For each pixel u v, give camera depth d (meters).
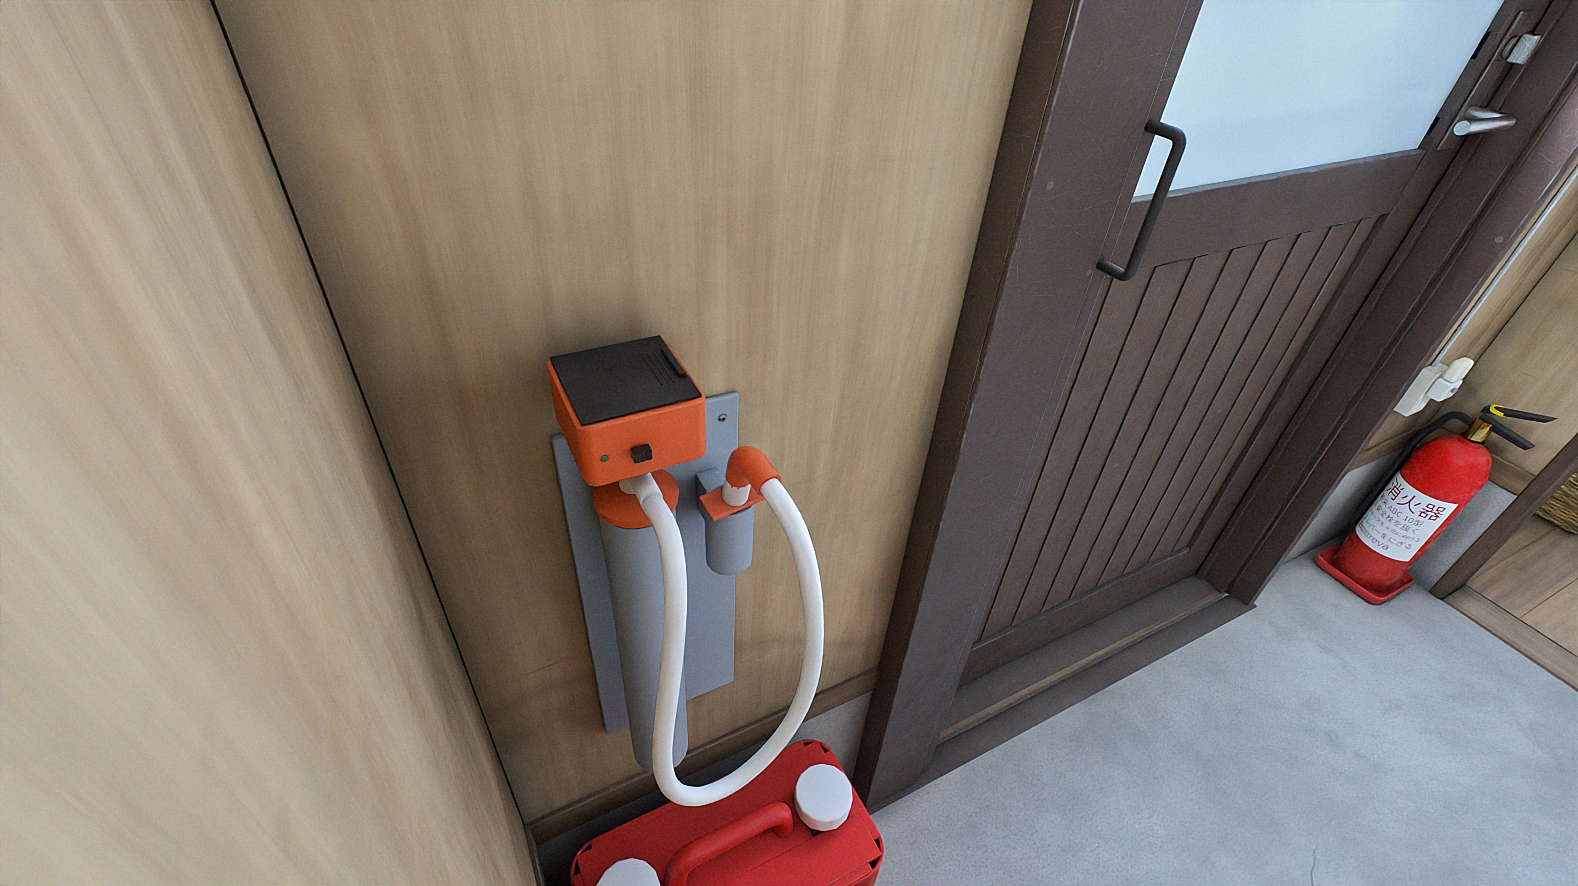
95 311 0.134
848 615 0.934
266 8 0.345
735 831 0.826
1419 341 1.246
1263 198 0.949
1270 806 1.306
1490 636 1.643
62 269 0.126
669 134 0.468
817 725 1.080
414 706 0.349
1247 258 1.036
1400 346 1.272
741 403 0.633
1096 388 1.050
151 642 0.121
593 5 0.406
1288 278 1.126
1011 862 1.206
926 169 0.580
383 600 0.344
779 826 0.862
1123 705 1.448
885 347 0.677
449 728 0.450
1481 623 1.665
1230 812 1.293
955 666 1.073
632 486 0.517
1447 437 1.536
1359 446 1.370
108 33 0.184
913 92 0.534
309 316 0.359
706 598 0.762
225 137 0.284
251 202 0.298
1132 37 0.539
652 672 0.655
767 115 0.491
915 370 0.716
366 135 0.392
